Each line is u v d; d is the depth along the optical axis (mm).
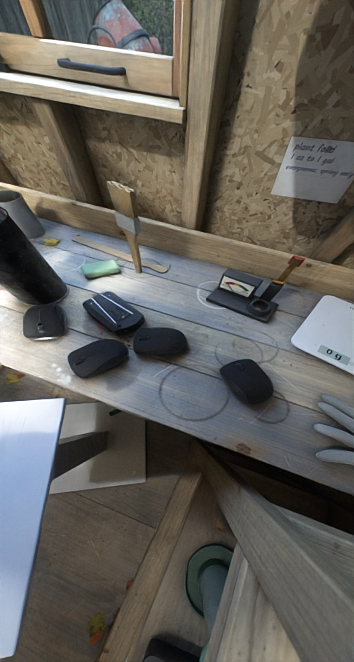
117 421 1040
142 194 525
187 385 365
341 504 563
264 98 314
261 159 382
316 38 256
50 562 767
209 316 456
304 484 719
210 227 547
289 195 419
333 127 318
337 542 256
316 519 535
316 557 181
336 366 393
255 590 229
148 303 465
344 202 400
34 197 560
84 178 498
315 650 137
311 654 138
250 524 269
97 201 565
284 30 258
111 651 602
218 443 317
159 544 733
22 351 379
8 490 297
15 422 346
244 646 208
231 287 458
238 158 392
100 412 1058
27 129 473
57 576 749
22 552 264
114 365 357
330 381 389
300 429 337
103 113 398
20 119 458
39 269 369
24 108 436
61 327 391
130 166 472
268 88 304
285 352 418
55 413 358
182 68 278
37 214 620
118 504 872
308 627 148
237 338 429
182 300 478
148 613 434
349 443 310
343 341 422
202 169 382
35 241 562
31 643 666
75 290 472
